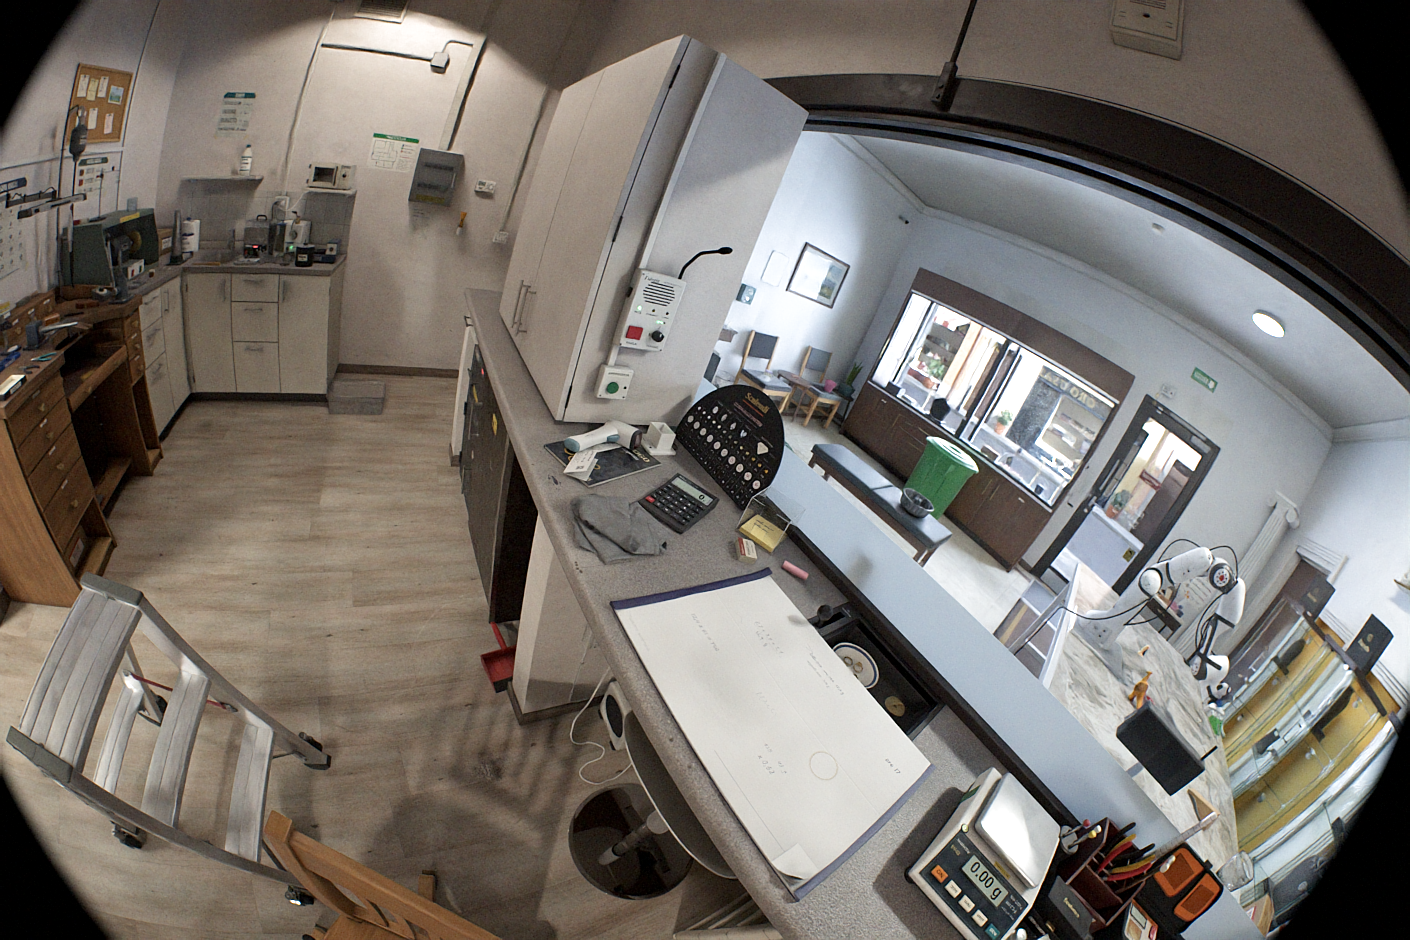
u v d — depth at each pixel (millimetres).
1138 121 325
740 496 1038
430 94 1891
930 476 3764
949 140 673
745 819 401
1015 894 270
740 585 785
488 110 2156
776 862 356
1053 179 2140
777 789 447
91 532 660
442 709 1171
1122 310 2929
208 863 328
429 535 1798
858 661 773
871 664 761
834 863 362
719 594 745
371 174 1999
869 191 4149
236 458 1538
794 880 333
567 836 967
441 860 750
